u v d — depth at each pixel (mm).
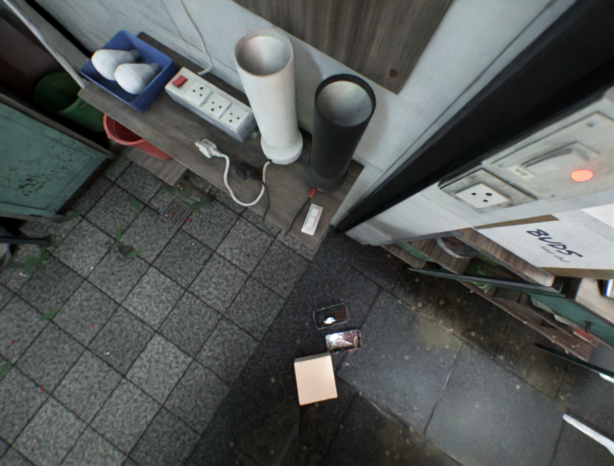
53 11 818
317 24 252
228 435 1123
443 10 179
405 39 214
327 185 450
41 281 1232
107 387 1145
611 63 152
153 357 1180
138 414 1127
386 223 750
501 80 185
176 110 501
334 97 282
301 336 1226
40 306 1207
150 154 907
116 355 1175
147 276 1259
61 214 1278
